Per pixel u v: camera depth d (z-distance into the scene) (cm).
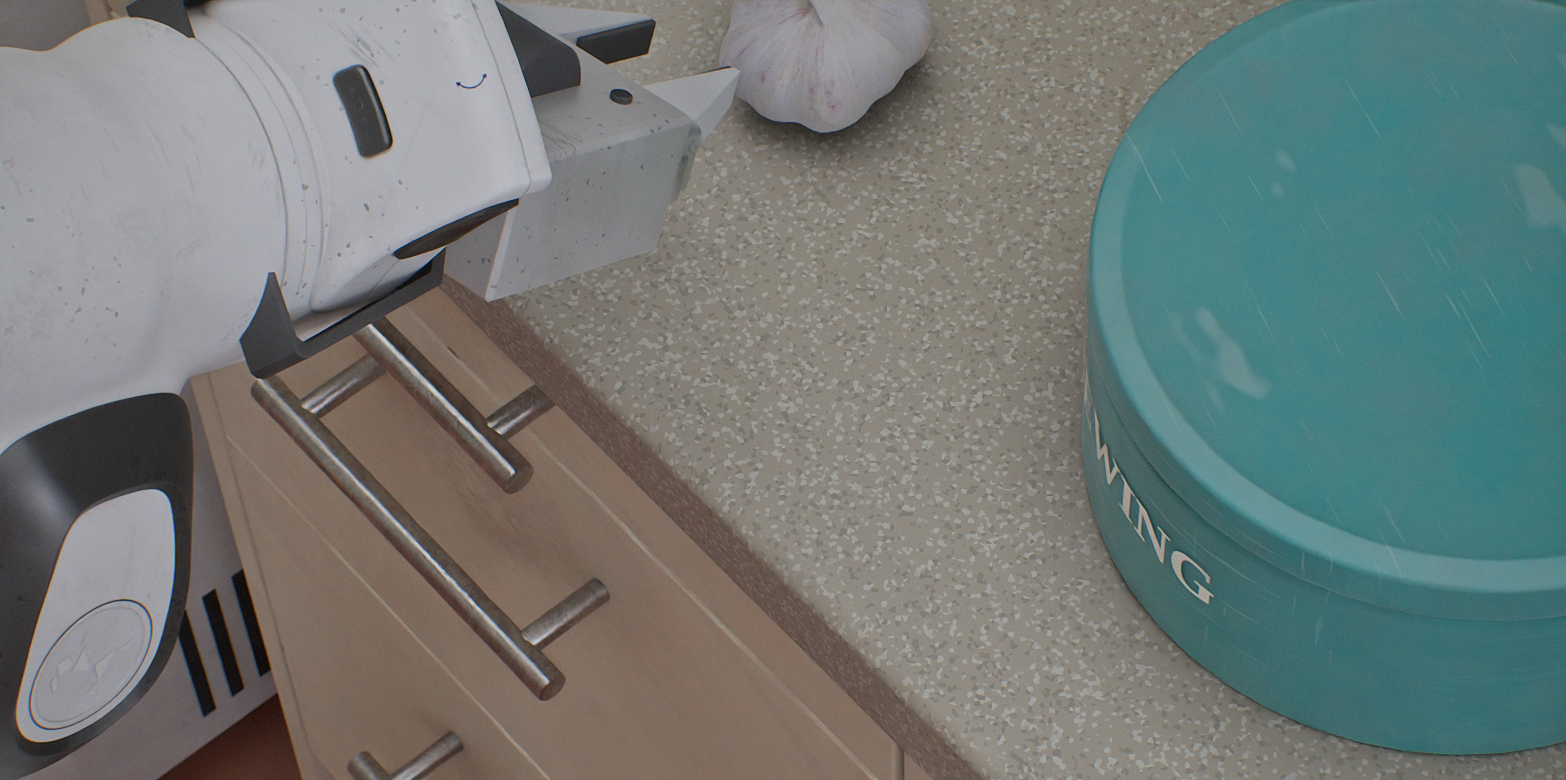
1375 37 104.5
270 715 207.1
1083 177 113.1
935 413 108.7
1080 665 104.0
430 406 122.4
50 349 86.3
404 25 90.4
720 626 126.5
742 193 113.2
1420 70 103.9
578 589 134.0
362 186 91.5
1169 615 103.4
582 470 128.4
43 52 89.9
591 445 126.1
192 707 197.8
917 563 106.0
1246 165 102.3
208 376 162.2
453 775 167.9
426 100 90.5
